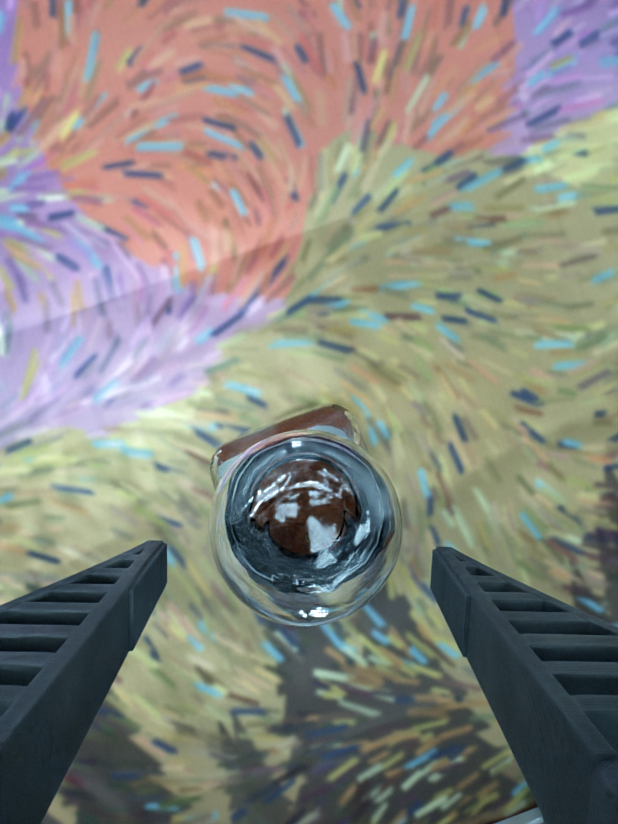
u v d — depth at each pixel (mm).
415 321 243
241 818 247
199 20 236
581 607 250
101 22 234
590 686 82
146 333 239
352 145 240
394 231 242
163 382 240
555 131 243
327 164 240
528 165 243
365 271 242
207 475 242
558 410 247
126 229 237
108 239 237
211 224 239
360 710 248
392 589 247
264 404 242
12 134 234
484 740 250
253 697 246
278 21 237
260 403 242
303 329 241
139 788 245
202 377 241
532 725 81
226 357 241
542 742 77
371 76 239
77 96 235
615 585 250
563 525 249
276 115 238
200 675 245
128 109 236
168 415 240
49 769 76
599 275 246
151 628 243
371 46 239
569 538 249
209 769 246
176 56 236
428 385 244
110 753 244
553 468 248
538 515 248
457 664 249
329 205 240
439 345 244
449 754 250
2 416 238
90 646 89
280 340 241
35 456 239
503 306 244
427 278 243
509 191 243
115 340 239
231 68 237
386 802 250
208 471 242
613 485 249
